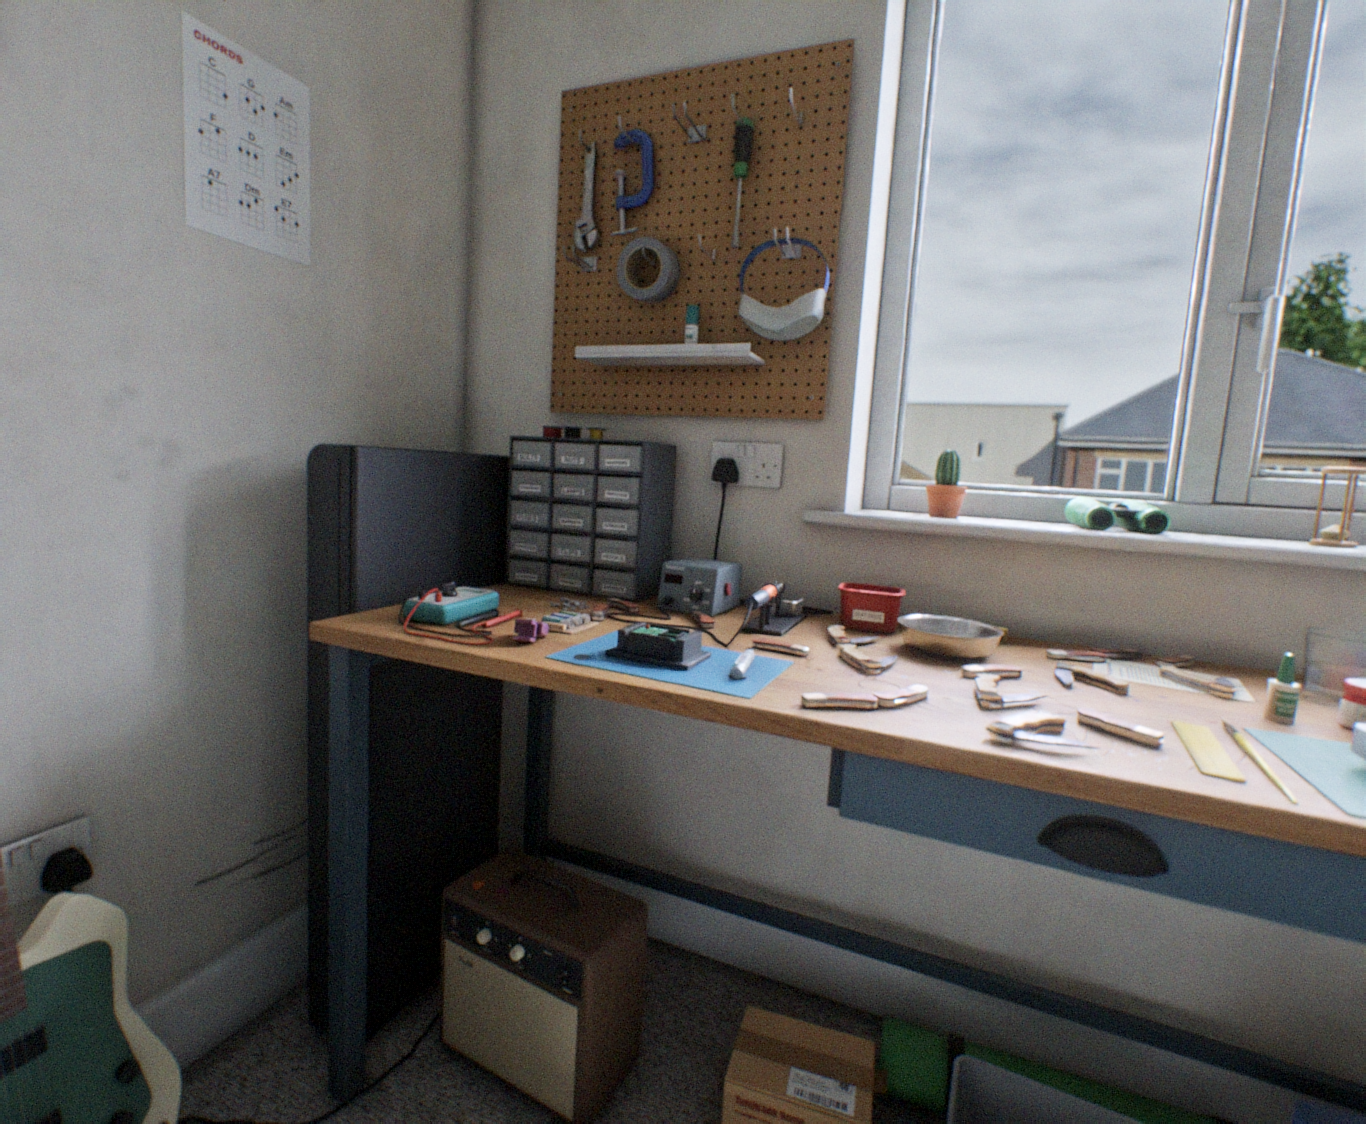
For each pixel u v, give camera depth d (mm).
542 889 1191
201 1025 1161
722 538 1405
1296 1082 1034
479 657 889
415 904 1294
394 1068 1164
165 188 1003
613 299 1430
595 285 1444
